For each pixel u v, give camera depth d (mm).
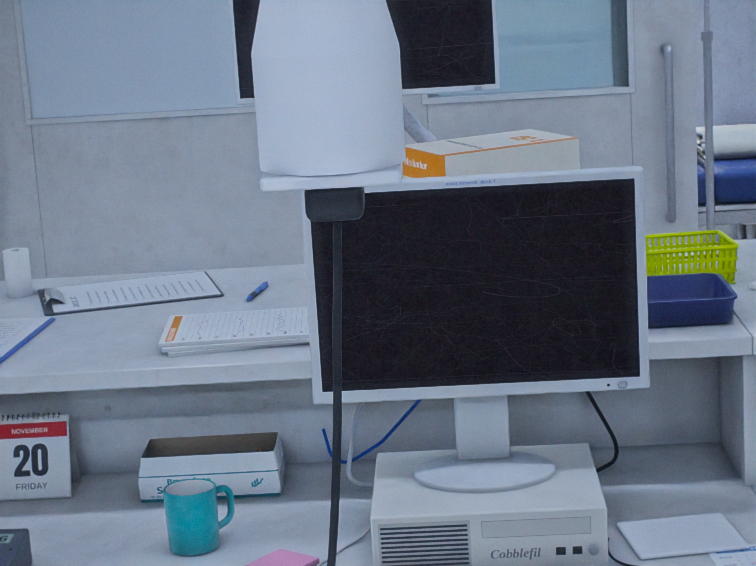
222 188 4752
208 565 2577
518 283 2531
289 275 3317
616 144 4659
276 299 3126
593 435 2998
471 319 2545
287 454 3015
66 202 4768
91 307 3132
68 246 4794
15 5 4651
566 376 2559
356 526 2698
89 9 4667
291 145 1044
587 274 2525
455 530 2469
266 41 1043
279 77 1038
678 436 2996
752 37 8294
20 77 4696
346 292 2542
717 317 2758
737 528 2595
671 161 4615
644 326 2540
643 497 2748
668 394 2980
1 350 2863
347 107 1034
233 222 4772
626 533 2582
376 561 2483
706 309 2753
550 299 2535
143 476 2852
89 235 4787
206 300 3152
